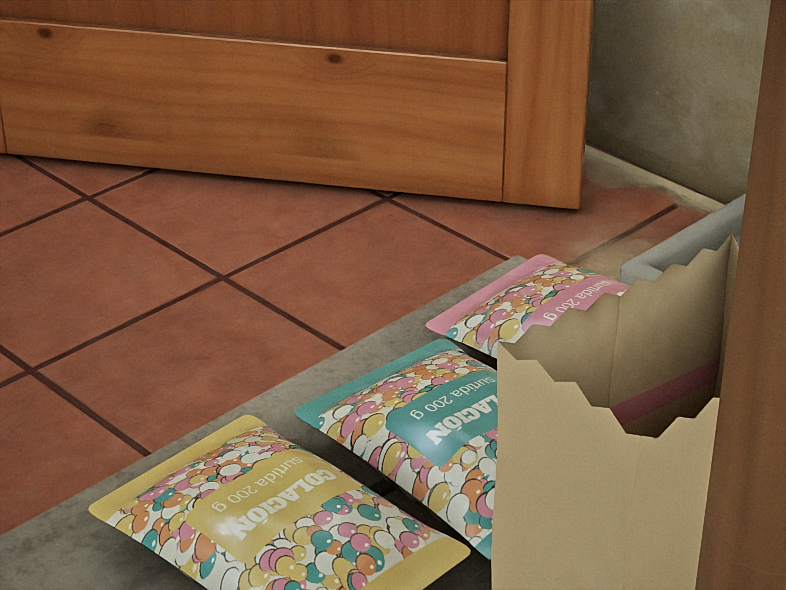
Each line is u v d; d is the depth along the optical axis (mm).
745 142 2299
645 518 487
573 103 2245
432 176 2347
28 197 2385
